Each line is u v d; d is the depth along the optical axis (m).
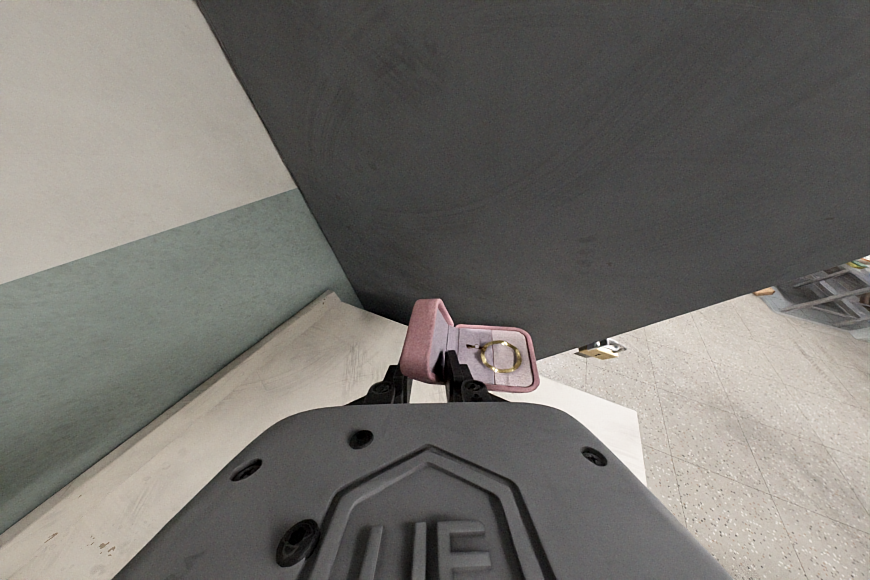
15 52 0.101
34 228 0.126
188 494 0.233
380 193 0.211
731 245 0.138
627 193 0.135
